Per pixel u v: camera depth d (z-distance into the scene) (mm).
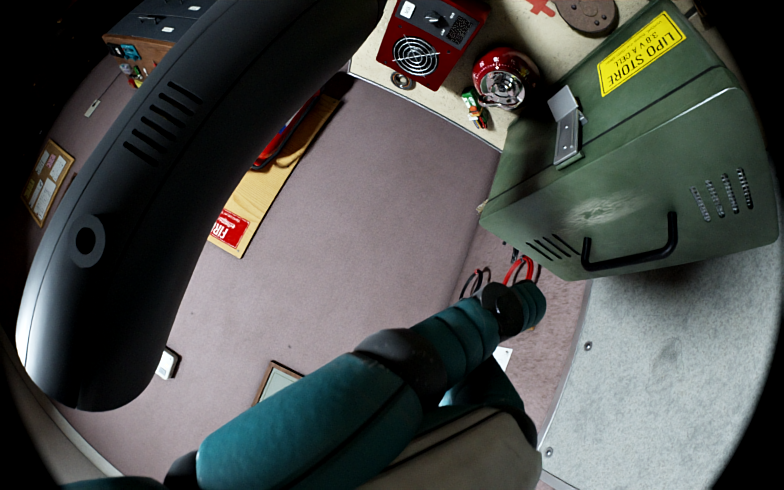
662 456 146
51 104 661
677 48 84
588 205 202
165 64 57
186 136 63
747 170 67
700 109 73
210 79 63
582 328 382
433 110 412
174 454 698
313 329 919
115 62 910
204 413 772
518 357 520
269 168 980
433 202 1097
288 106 92
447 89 358
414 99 404
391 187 1074
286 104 90
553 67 246
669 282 248
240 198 938
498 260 811
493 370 72
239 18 62
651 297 271
